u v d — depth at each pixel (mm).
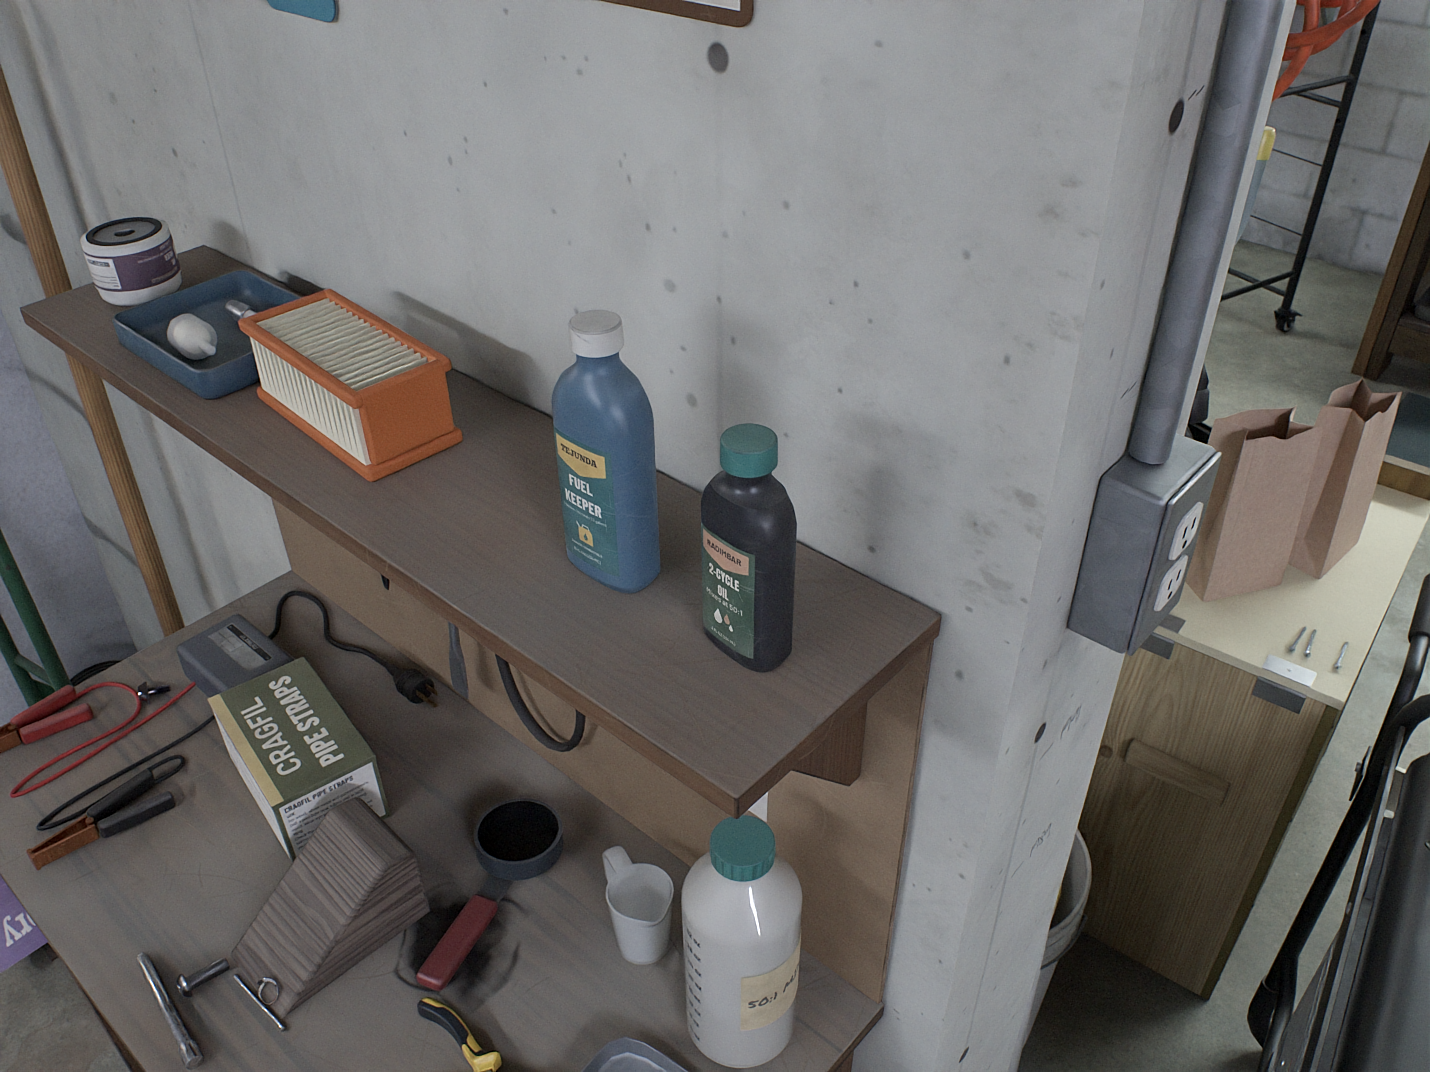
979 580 671
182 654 1231
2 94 1244
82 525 2076
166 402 913
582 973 972
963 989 917
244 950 983
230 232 1129
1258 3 516
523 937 1001
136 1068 1469
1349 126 3834
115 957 985
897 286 615
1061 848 983
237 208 1095
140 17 1055
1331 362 3481
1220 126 551
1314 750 1470
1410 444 3090
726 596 635
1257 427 1514
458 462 837
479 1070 885
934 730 757
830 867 899
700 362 748
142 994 957
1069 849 1011
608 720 639
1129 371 627
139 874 1055
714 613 652
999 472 625
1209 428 2198
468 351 932
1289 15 601
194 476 1539
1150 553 659
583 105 713
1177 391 635
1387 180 3830
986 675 702
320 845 991
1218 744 1560
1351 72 3155
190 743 1187
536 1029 931
